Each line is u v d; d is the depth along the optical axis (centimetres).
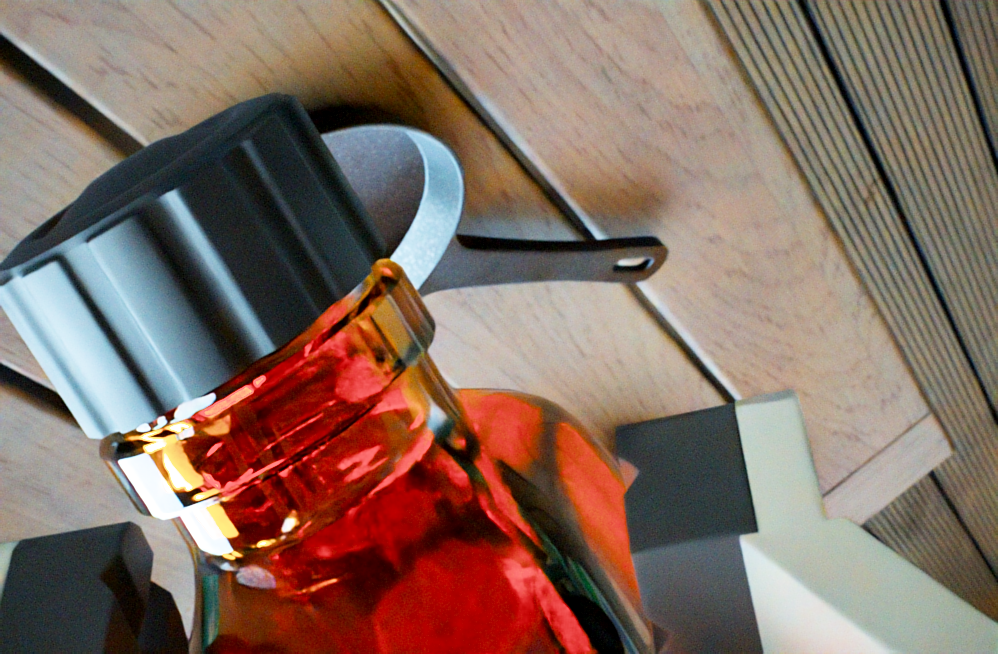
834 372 101.0
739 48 226.4
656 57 69.8
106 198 17.3
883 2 236.4
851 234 280.5
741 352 92.8
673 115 73.4
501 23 63.4
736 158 78.5
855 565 14.2
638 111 71.9
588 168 72.9
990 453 394.0
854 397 105.2
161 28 55.1
